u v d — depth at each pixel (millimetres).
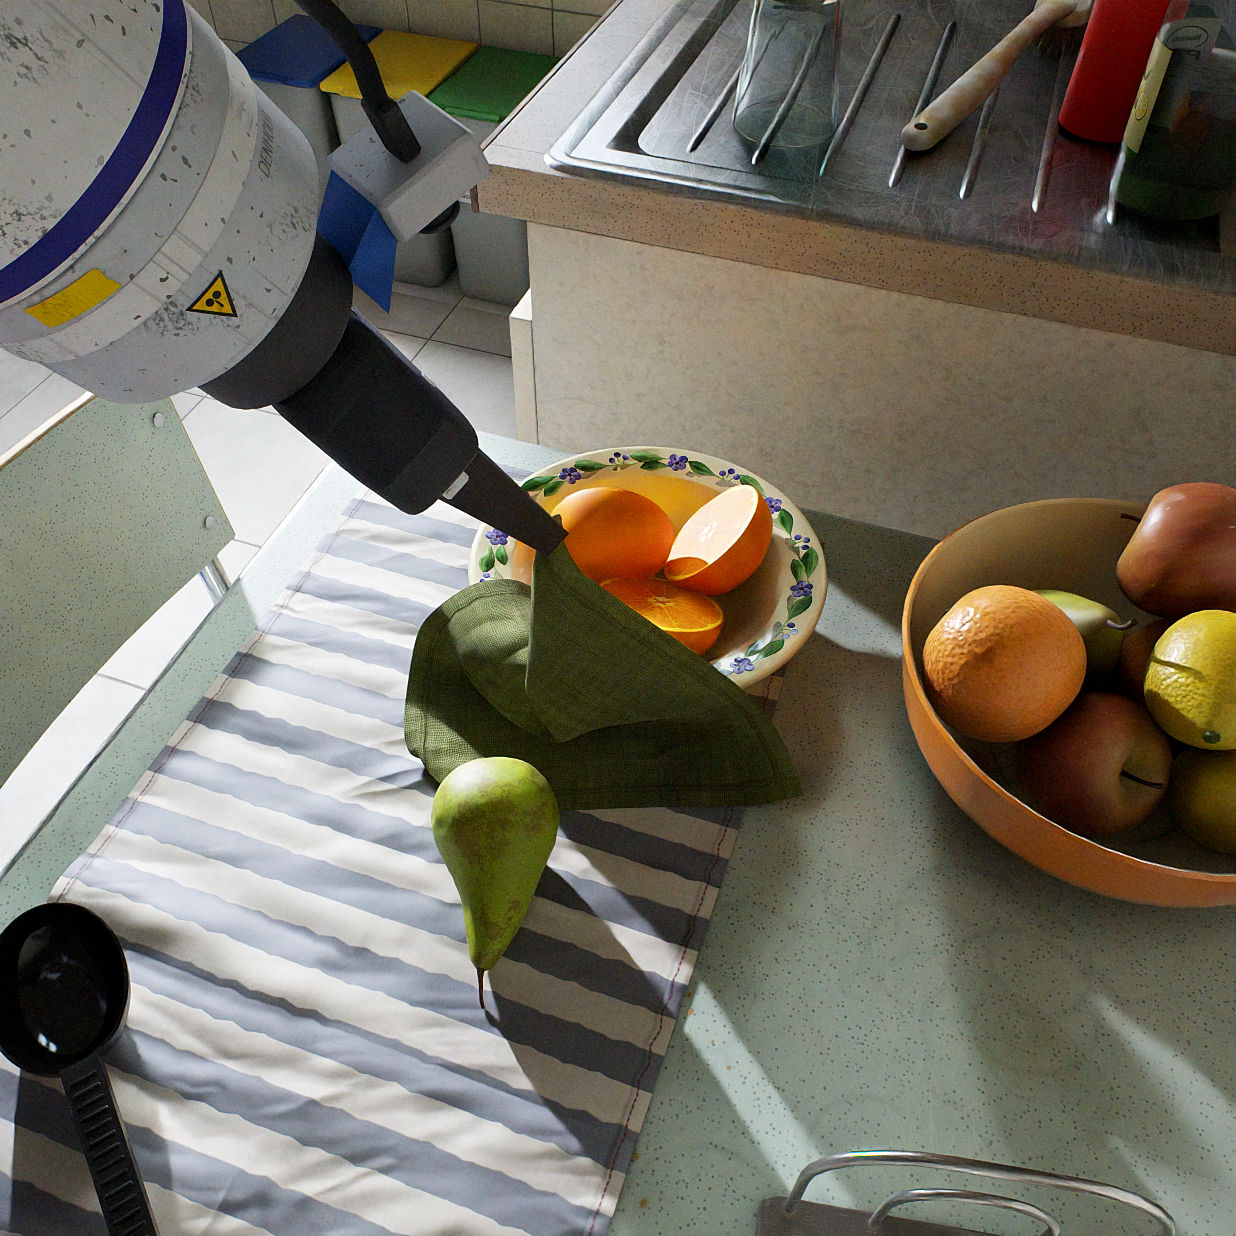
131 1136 452
